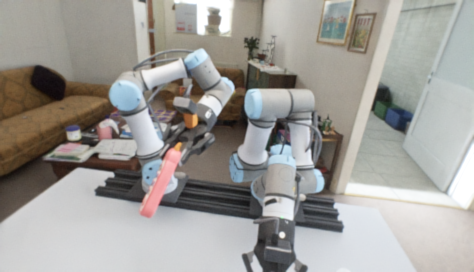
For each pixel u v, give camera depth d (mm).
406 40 4733
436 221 2142
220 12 4919
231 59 5200
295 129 651
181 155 555
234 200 903
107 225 787
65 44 4173
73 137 2012
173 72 742
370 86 2004
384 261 723
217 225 815
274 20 4073
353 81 2148
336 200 2331
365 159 3157
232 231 795
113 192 894
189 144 575
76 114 2957
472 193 2266
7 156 2118
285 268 474
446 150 2617
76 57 4285
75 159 1833
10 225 764
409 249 1836
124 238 744
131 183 949
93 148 2007
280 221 488
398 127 4208
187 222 820
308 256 723
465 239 1964
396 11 1791
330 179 2428
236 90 4001
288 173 539
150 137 705
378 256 738
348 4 2200
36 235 735
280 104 617
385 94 5116
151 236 757
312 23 2843
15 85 2932
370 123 4503
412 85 4404
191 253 709
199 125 619
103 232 760
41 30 3693
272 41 4175
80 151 1896
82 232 755
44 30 3743
